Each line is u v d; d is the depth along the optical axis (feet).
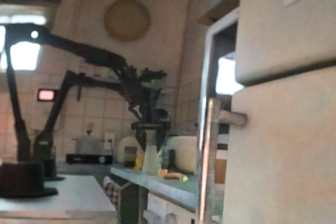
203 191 1.184
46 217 1.562
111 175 4.926
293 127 1.011
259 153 1.179
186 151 3.649
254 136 1.207
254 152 1.207
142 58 6.786
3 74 4.938
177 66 7.331
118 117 6.706
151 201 3.332
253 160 1.213
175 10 6.986
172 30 7.062
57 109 3.166
